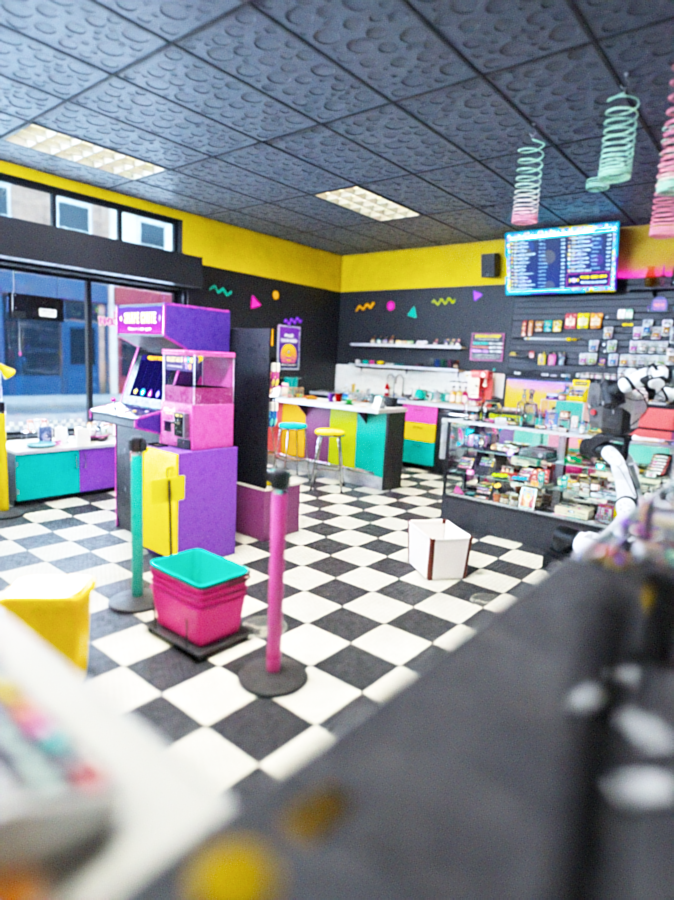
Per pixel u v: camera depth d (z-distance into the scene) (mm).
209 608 2594
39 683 862
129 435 4247
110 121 4101
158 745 740
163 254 6117
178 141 4409
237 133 4191
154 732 2094
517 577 3840
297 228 7159
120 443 4341
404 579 3702
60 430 5305
